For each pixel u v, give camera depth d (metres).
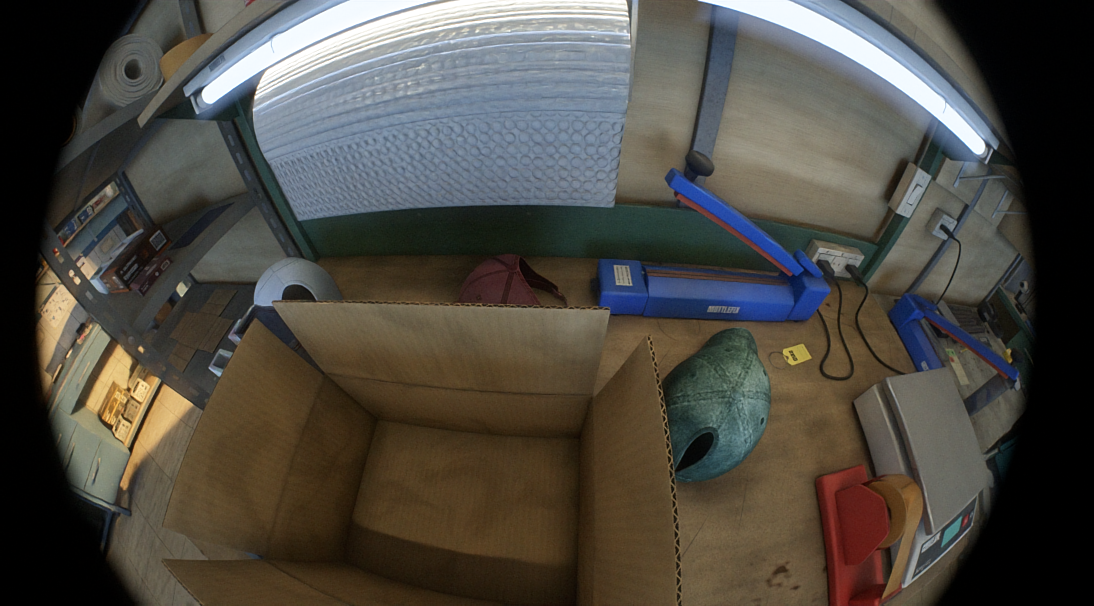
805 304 0.426
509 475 0.336
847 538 0.184
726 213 0.362
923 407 0.211
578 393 0.260
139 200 0.526
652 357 0.172
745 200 0.495
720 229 0.514
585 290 0.550
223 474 0.140
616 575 0.134
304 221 0.586
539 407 0.289
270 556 0.150
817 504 0.251
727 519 0.272
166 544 0.518
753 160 0.432
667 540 0.107
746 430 0.262
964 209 0.275
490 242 0.604
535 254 0.617
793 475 0.289
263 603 0.083
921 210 0.358
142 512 0.558
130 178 0.444
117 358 0.892
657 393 0.156
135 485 0.647
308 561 0.193
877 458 0.244
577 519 0.295
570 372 0.237
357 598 0.151
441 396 0.287
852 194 0.413
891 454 0.219
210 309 0.755
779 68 0.298
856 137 0.326
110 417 0.663
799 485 0.277
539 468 0.341
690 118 0.405
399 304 0.200
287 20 0.148
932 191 0.310
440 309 0.199
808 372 0.394
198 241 0.389
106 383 0.750
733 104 0.368
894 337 0.408
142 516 0.541
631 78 0.239
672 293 0.463
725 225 0.383
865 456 0.271
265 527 0.159
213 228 0.417
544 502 0.312
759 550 0.235
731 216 0.363
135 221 0.879
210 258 0.777
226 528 0.122
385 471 0.334
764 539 0.243
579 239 0.577
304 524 0.207
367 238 0.618
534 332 0.207
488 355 0.230
